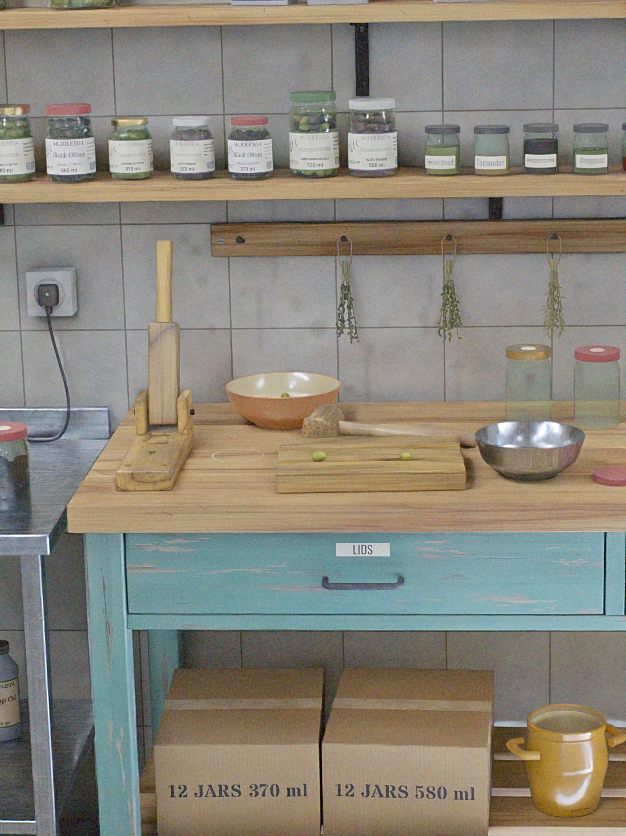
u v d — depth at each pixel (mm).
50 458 3723
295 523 3189
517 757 3826
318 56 3703
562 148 3714
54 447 3800
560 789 3516
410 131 3725
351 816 3481
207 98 3734
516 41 3673
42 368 3879
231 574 3258
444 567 3231
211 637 3989
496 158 3550
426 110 3714
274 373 3778
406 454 3291
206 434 3627
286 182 3558
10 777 3606
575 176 3551
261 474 3360
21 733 3788
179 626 3285
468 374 3828
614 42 3662
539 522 3162
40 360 3876
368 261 3788
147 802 3642
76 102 3752
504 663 3962
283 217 3779
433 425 3654
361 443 3403
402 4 3478
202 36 3708
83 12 3489
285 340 3835
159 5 3654
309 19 3466
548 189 3510
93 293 3837
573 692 3967
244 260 3803
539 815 3554
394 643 3967
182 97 3737
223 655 3996
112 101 3747
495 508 3161
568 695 3969
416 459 3306
